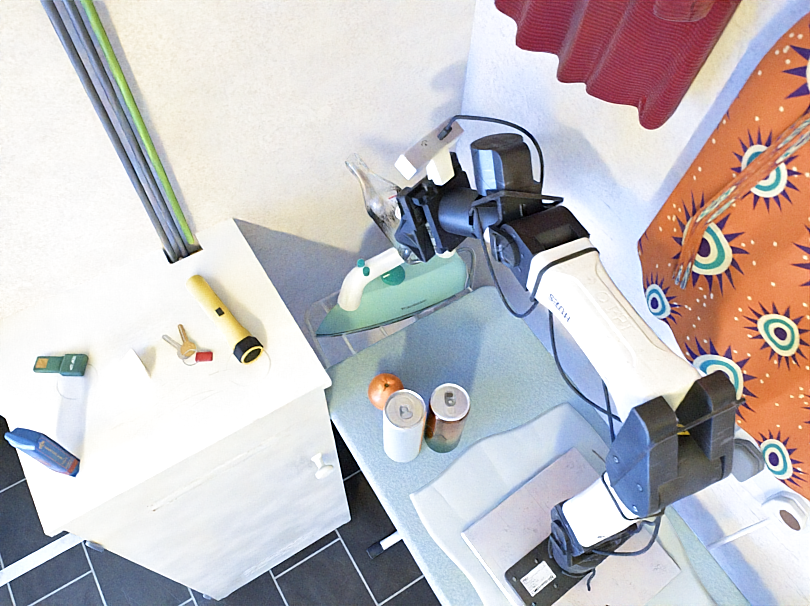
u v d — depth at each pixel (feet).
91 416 2.798
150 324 3.031
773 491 2.684
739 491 3.073
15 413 2.795
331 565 5.652
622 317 1.893
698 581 2.956
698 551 3.026
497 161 2.177
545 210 2.196
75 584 5.511
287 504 4.152
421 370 3.451
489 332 3.578
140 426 2.783
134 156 2.726
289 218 3.623
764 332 2.182
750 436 2.654
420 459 3.210
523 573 2.888
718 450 1.805
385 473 3.170
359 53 2.968
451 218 2.492
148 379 2.875
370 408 3.336
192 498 3.183
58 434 2.754
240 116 2.872
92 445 2.735
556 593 2.850
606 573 2.928
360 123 3.338
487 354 3.510
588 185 3.014
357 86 3.123
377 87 3.203
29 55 2.170
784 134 1.754
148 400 2.843
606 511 2.254
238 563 4.625
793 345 2.089
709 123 2.258
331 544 5.740
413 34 3.059
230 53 2.595
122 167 2.735
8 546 5.647
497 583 2.906
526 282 2.164
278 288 4.110
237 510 3.701
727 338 2.321
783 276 1.977
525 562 2.911
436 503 3.101
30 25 2.098
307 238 3.865
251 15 2.515
